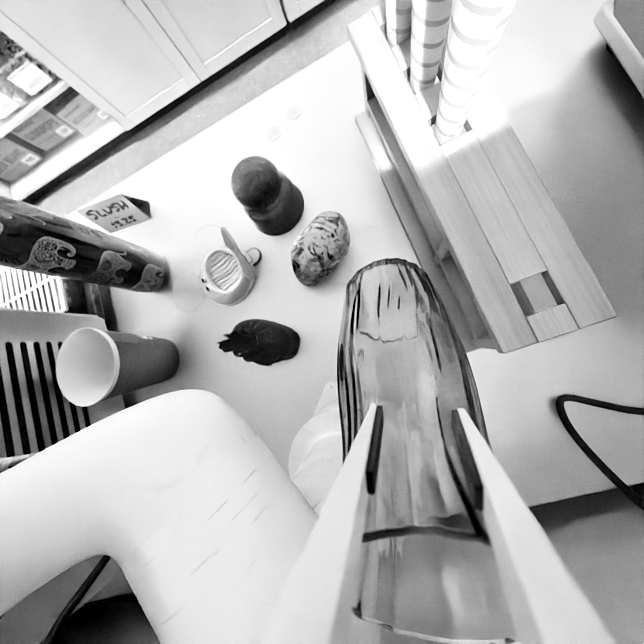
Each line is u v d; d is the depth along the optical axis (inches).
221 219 17.67
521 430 12.71
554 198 13.10
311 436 12.13
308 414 15.26
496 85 14.14
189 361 17.45
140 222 19.25
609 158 12.67
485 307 8.89
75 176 65.85
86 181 64.81
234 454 5.33
